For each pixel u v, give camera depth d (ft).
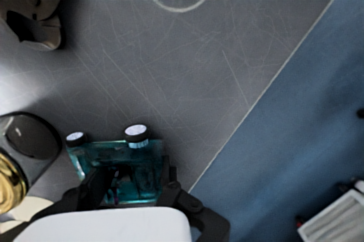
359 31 2.825
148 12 0.432
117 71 0.498
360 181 4.030
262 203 4.674
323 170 4.121
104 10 0.432
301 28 0.439
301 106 3.422
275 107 3.445
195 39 0.456
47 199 0.748
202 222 0.357
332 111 3.453
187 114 0.553
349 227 3.696
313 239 4.177
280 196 4.540
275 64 0.479
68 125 0.582
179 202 0.401
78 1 0.425
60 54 0.481
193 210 0.378
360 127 3.594
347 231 3.716
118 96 0.532
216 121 0.561
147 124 0.572
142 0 0.421
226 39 0.454
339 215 3.962
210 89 0.515
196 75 0.497
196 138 0.592
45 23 0.426
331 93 3.292
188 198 0.411
